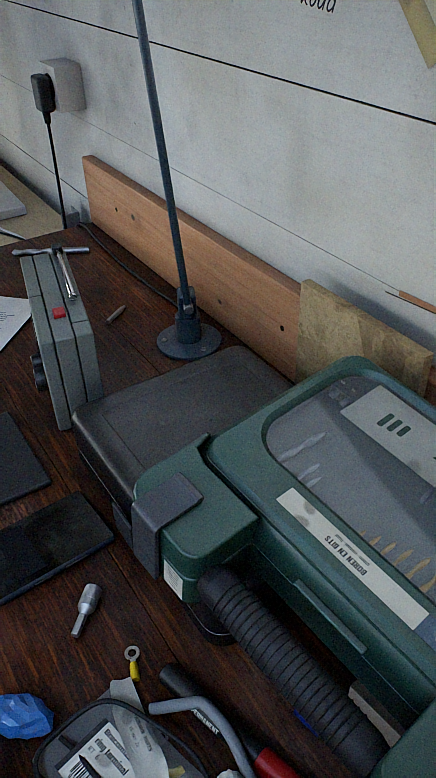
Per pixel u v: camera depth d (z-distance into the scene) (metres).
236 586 0.401
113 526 0.573
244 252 0.750
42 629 0.493
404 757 0.320
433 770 0.317
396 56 0.479
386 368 0.558
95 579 0.529
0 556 0.539
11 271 0.976
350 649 0.393
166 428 0.586
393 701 0.380
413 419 0.491
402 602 0.379
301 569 0.403
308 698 0.358
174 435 0.578
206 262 0.810
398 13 0.464
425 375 0.528
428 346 0.559
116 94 0.900
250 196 0.709
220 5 0.633
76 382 0.646
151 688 0.454
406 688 0.362
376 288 0.589
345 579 0.387
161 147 0.634
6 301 0.901
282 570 0.418
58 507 0.581
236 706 0.443
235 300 0.782
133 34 0.799
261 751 0.404
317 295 0.605
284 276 0.700
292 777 0.390
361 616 0.378
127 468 0.544
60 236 1.074
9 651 0.480
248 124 0.665
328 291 0.602
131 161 0.937
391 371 0.554
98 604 0.510
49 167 1.269
